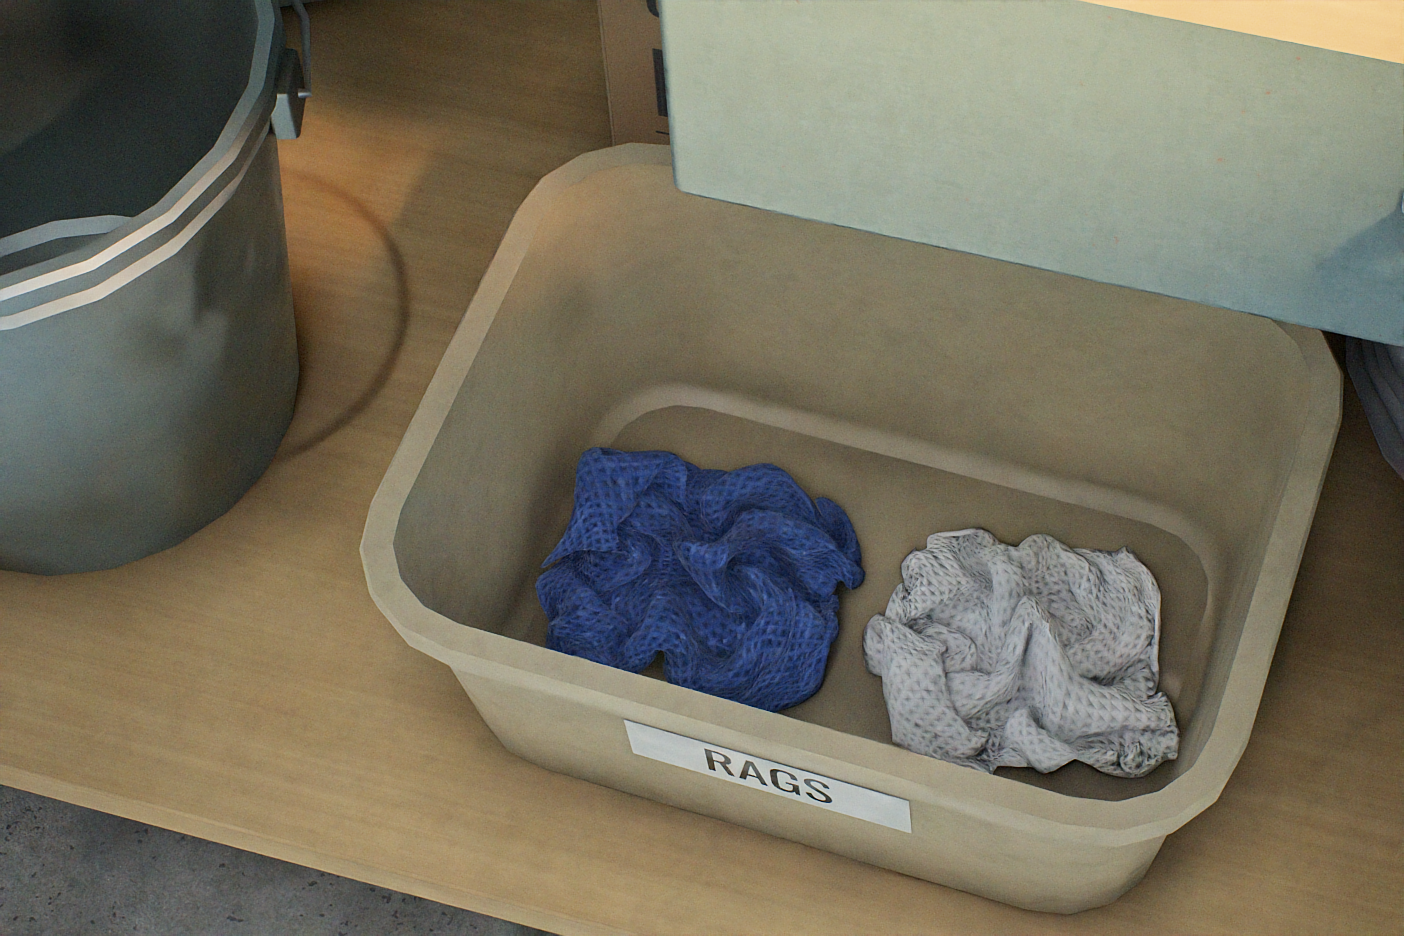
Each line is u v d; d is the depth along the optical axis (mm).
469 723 1373
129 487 1377
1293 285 804
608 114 1572
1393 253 782
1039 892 1278
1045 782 1340
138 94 1467
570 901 1321
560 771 1345
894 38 775
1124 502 1417
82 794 1369
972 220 823
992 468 1431
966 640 1362
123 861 1546
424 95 1586
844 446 1445
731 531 1395
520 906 1323
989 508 1422
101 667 1399
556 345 1393
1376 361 1410
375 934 1516
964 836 1249
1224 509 1385
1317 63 737
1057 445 1409
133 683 1394
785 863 1327
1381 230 777
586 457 1402
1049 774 1342
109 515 1389
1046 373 1379
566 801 1349
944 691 1332
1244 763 1344
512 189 1547
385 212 1543
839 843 1306
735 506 1413
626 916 1316
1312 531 1410
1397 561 1398
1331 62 735
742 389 1455
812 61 792
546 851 1335
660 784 1317
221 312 1331
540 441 1394
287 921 1523
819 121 810
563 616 1375
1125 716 1332
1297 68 740
